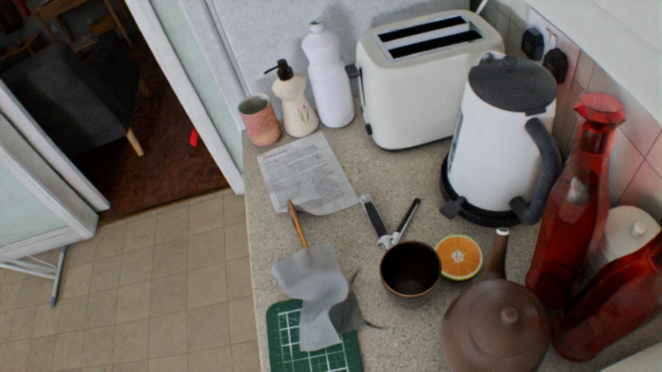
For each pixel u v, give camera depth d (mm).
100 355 1512
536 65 471
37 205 1723
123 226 1981
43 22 3032
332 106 745
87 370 1471
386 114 649
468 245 539
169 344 1503
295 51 790
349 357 505
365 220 645
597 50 165
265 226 677
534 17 598
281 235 659
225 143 1699
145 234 1914
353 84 885
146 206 2041
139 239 1900
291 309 567
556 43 562
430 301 536
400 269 544
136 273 1767
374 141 740
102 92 1924
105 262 1846
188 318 1568
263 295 593
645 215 405
